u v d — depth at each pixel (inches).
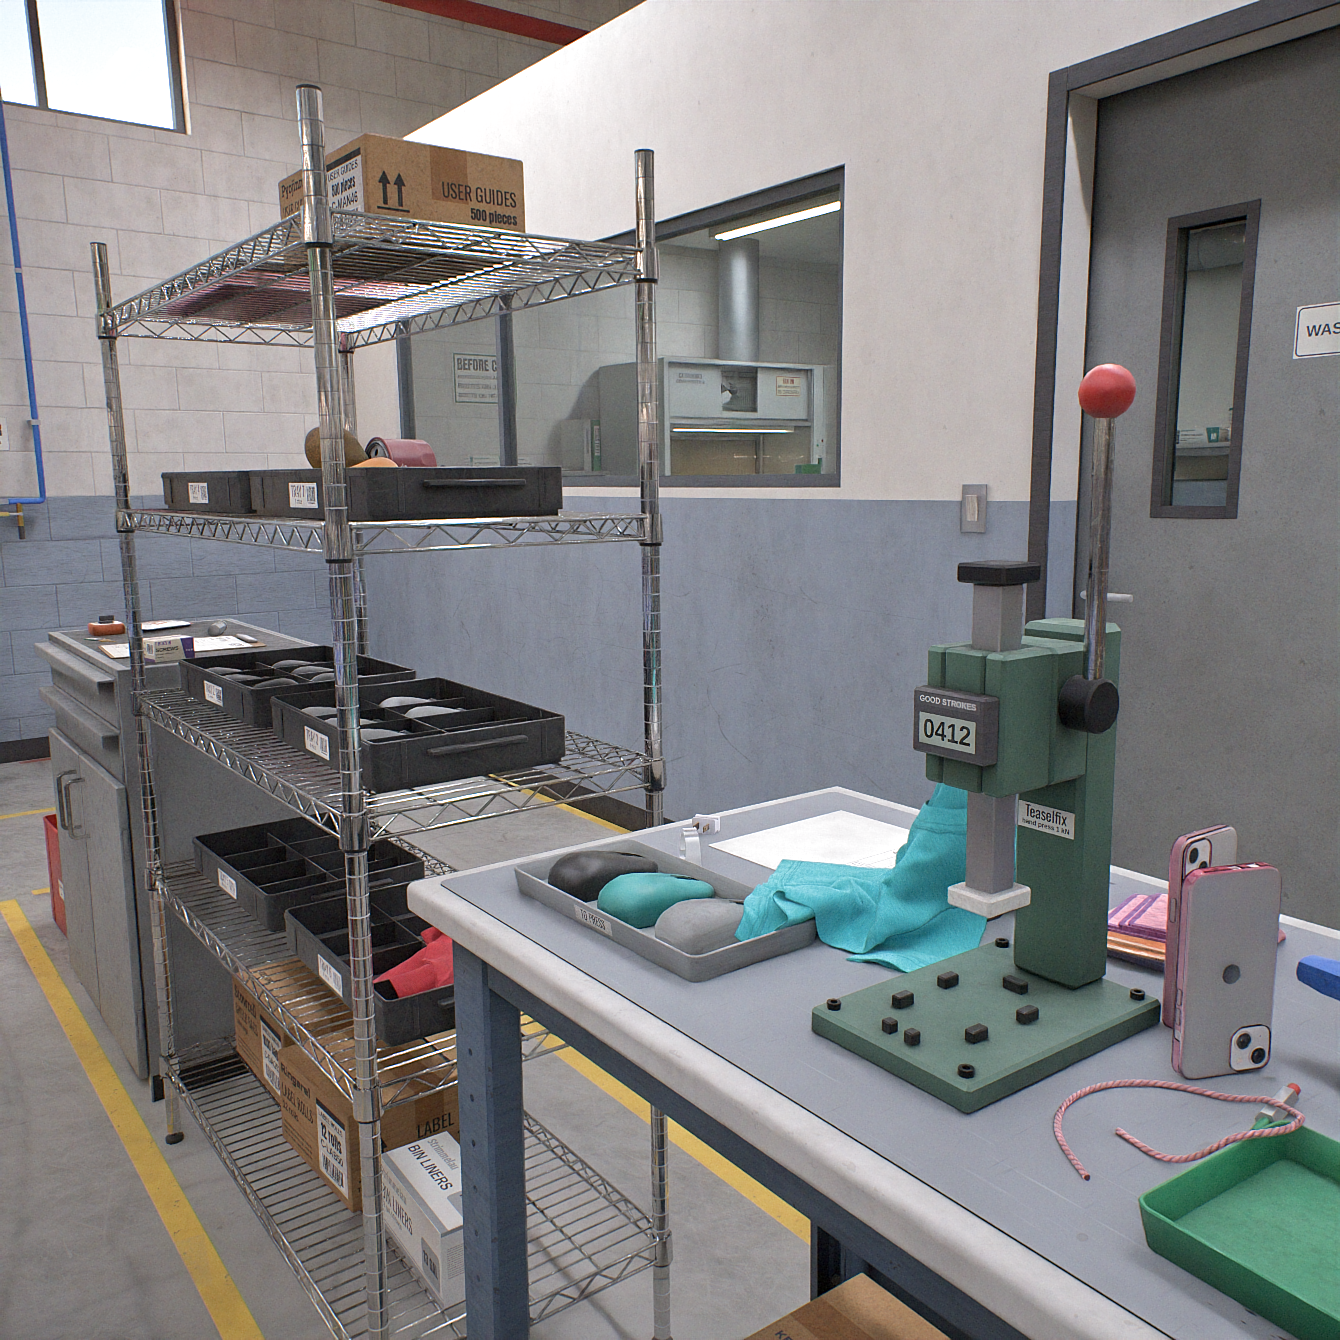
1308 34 91.83
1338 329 92.33
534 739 63.46
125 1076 103.86
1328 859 97.05
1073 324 107.88
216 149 228.56
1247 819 102.06
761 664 144.57
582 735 71.75
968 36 111.39
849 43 123.15
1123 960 40.15
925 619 122.66
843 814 57.23
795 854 51.32
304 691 75.92
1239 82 96.56
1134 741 109.84
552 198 171.37
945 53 113.64
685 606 155.83
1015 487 112.04
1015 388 110.94
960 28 112.02
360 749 54.80
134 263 222.53
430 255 61.93
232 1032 102.58
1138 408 106.13
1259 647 99.65
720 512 147.90
